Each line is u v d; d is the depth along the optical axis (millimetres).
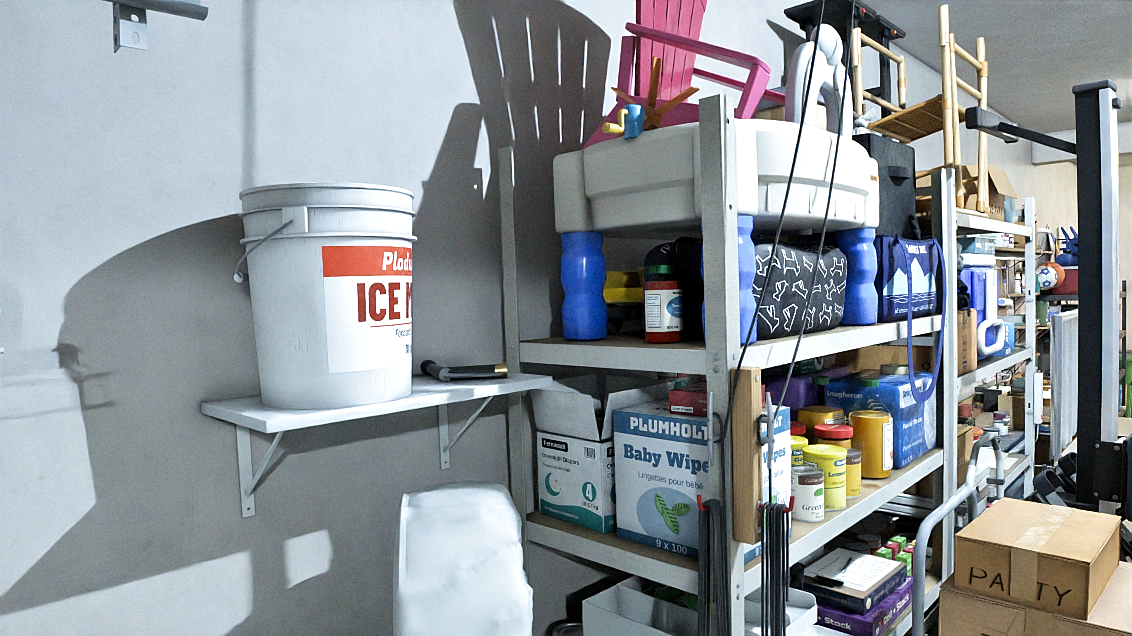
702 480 1385
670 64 1767
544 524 1657
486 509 1164
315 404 1152
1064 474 2093
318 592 1434
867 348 2502
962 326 2389
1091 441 1933
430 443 1630
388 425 1551
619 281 1887
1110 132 1850
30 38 1071
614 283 1868
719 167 1254
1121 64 4084
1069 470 2083
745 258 1339
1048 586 1339
